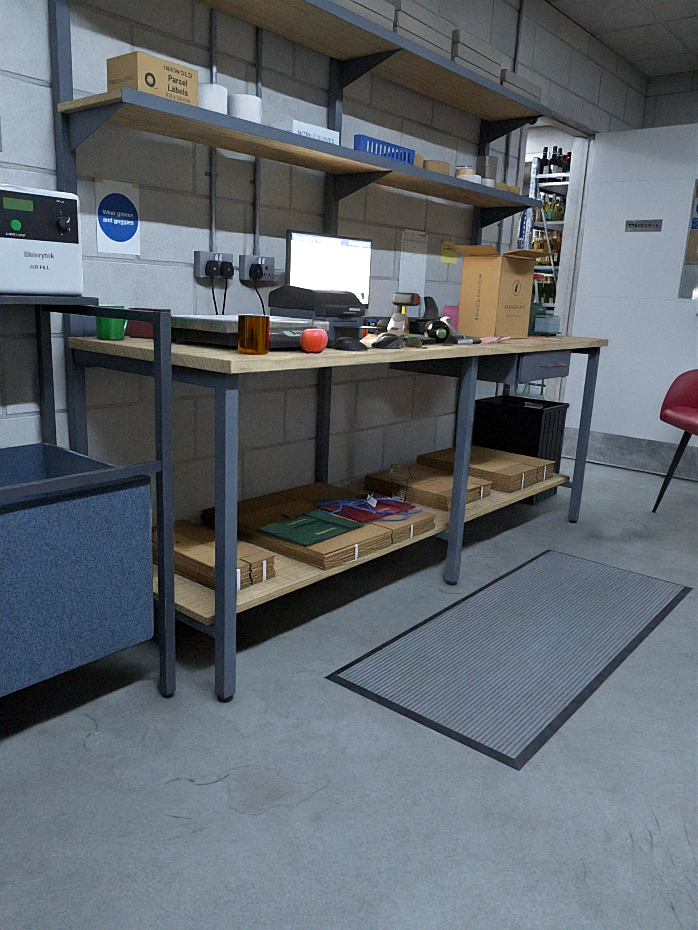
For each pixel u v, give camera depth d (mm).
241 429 2752
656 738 1832
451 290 3665
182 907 1273
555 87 4078
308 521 2493
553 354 2971
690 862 1429
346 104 2851
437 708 1908
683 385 3705
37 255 1740
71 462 2003
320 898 1305
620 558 3109
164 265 2361
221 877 1341
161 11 2182
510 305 2941
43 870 1339
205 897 1296
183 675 2025
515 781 1645
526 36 3749
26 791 1542
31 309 2052
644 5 3841
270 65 2530
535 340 2992
